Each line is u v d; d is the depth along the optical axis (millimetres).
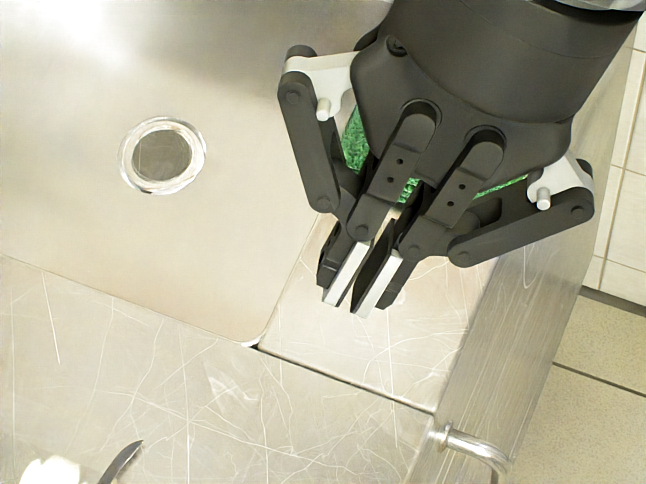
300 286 799
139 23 1193
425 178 555
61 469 764
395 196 553
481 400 1013
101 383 783
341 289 593
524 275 1011
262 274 1089
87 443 769
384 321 786
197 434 767
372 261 599
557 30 478
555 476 1635
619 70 1178
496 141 532
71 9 1204
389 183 549
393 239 585
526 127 535
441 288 792
